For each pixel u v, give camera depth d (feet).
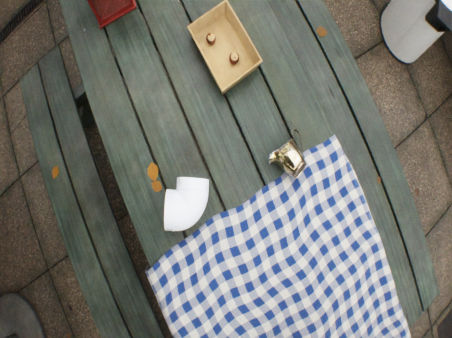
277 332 3.429
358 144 4.637
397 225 4.564
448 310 5.745
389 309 3.424
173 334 3.459
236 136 3.645
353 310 3.444
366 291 3.464
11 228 5.960
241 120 3.663
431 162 6.088
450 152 6.113
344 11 6.414
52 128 4.670
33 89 4.739
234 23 3.670
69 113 4.692
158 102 3.686
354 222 3.535
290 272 3.495
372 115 4.682
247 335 3.428
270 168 3.610
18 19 6.460
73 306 5.818
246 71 3.514
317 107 3.678
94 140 6.139
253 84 3.705
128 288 4.439
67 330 5.765
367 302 3.451
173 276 3.489
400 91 6.242
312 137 3.644
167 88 3.702
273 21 3.785
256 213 3.558
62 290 5.847
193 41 3.759
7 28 6.445
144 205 3.571
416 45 5.527
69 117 4.685
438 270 5.849
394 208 4.540
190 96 3.692
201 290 3.478
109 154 3.628
